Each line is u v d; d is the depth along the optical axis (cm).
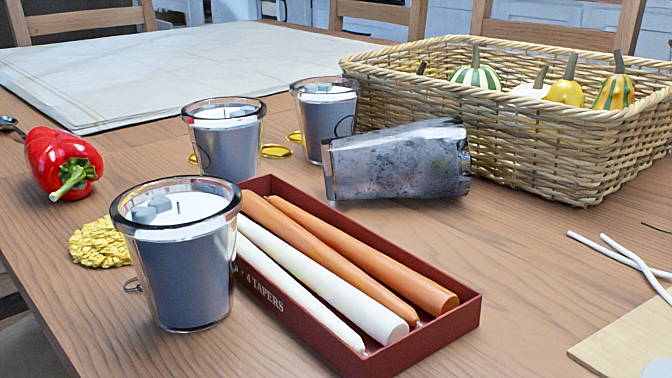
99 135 82.2
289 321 41.5
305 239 49.6
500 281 47.0
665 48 221.0
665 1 215.6
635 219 56.6
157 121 87.9
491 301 44.5
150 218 39.1
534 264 49.3
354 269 45.4
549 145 57.5
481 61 89.1
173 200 42.5
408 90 68.0
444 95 64.4
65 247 53.0
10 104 97.7
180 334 41.3
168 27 427.1
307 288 46.1
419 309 43.4
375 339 39.2
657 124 62.7
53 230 56.1
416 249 51.9
